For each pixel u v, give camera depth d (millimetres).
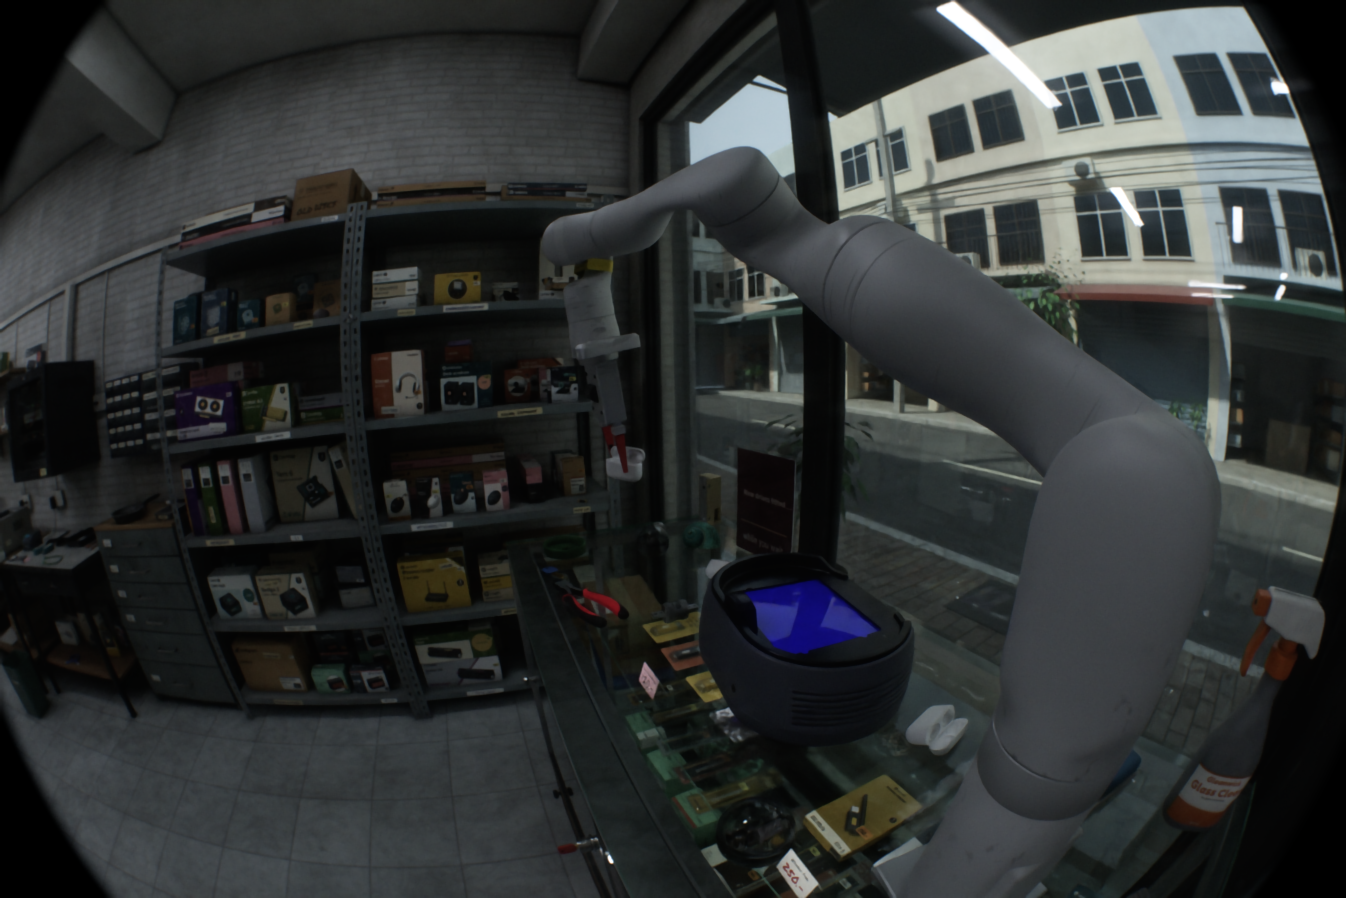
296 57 1129
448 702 1624
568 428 2047
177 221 1053
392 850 833
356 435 1301
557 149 1813
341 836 808
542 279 1775
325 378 1573
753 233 413
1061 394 192
